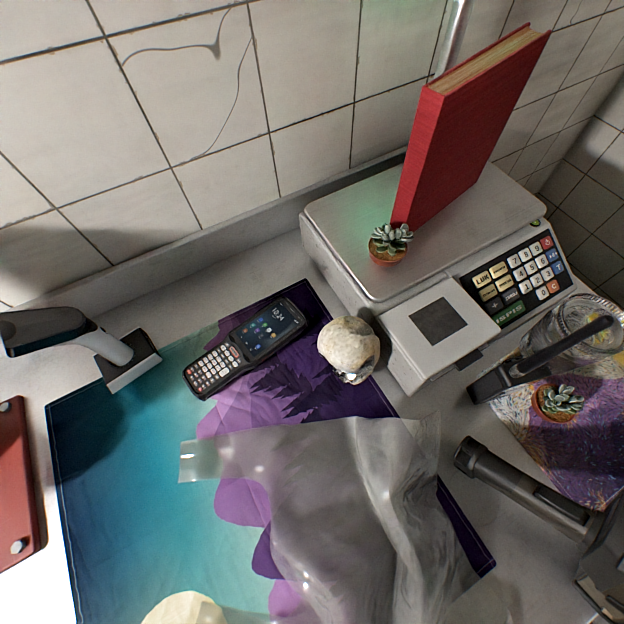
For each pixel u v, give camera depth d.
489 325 0.420
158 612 0.368
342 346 0.383
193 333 0.539
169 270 0.563
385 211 0.506
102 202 0.433
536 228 0.510
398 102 0.559
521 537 0.398
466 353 0.403
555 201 1.201
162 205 0.481
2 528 0.401
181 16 0.330
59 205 0.408
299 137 0.511
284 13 0.373
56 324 0.379
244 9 0.352
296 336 0.511
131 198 0.449
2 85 0.303
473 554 0.389
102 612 0.369
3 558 0.386
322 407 0.476
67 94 0.331
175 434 0.461
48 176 0.378
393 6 0.430
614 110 0.934
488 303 0.476
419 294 0.446
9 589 0.382
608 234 1.095
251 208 0.573
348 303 0.516
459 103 0.319
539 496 0.332
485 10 0.506
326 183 0.597
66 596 0.378
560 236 1.244
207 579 0.382
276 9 0.366
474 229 0.485
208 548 0.396
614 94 0.918
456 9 0.413
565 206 1.177
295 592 0.375
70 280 0.499
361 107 0.528
